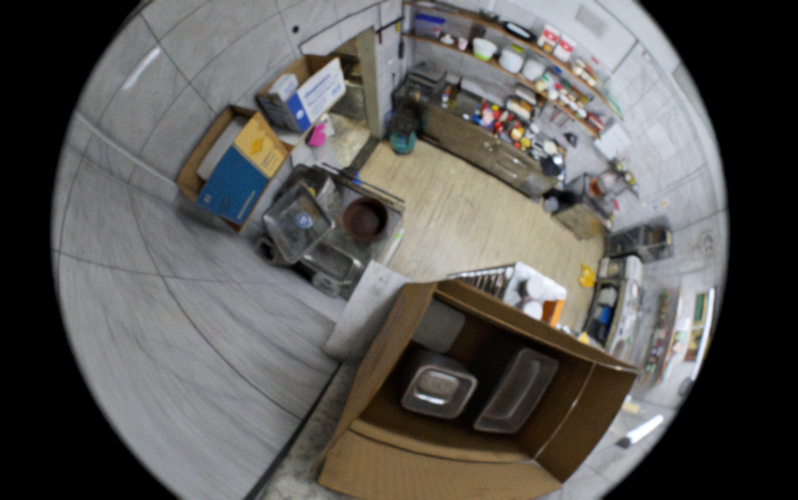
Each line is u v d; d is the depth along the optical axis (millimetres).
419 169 2978
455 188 2912
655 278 1372
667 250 1114
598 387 181
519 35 1017
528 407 303
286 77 831
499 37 1336
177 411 80
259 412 183
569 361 304
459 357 495
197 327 250
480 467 176
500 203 2866
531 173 2335
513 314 152
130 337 92
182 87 416
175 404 86
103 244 118
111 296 93
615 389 138
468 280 1831
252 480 65
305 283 1196
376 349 358
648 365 758
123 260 167
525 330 228
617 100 947
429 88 2153
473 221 2801
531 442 225
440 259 2684
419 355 428
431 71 2095
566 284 2567
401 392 377
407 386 365
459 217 2813
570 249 2698
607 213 1934
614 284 2273
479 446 247
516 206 2858
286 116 926
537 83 1387
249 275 705
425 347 504
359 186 1573
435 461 190
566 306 2483
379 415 292
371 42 1448
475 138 2407
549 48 958
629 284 1654
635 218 1830
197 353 197
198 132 638
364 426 243
